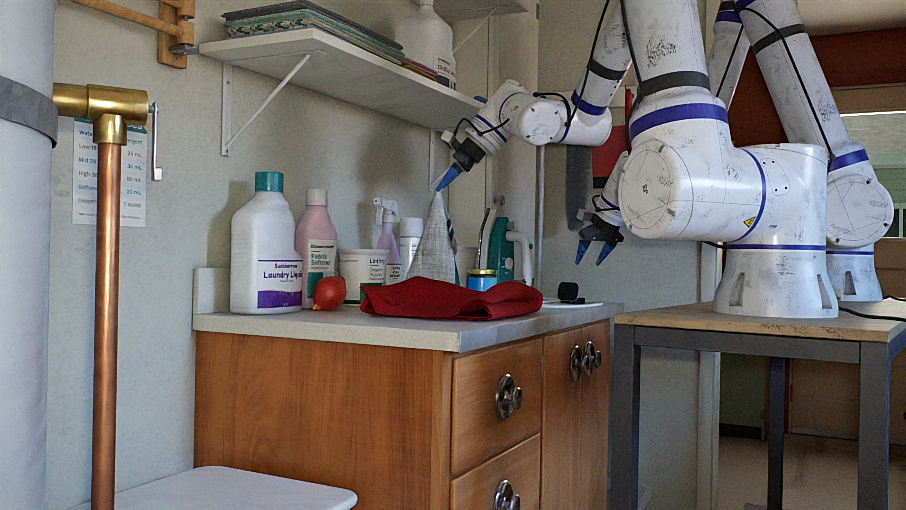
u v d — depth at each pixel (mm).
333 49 1472
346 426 1367
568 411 1846
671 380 2690
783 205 1248
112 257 774
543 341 1699
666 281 2701
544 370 1698
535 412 1646
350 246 2006
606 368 2139
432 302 1658
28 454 656
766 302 1255
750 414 4408
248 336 1470
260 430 1455
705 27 2649
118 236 781
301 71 1656
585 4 2841
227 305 1582
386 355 1331
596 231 1961
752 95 4736
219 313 1542
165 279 1459
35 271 664
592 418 2027
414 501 1304
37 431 680
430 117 2182
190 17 1443
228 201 1605
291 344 1423
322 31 1470
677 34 1264
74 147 1281
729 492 3424
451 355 1310
